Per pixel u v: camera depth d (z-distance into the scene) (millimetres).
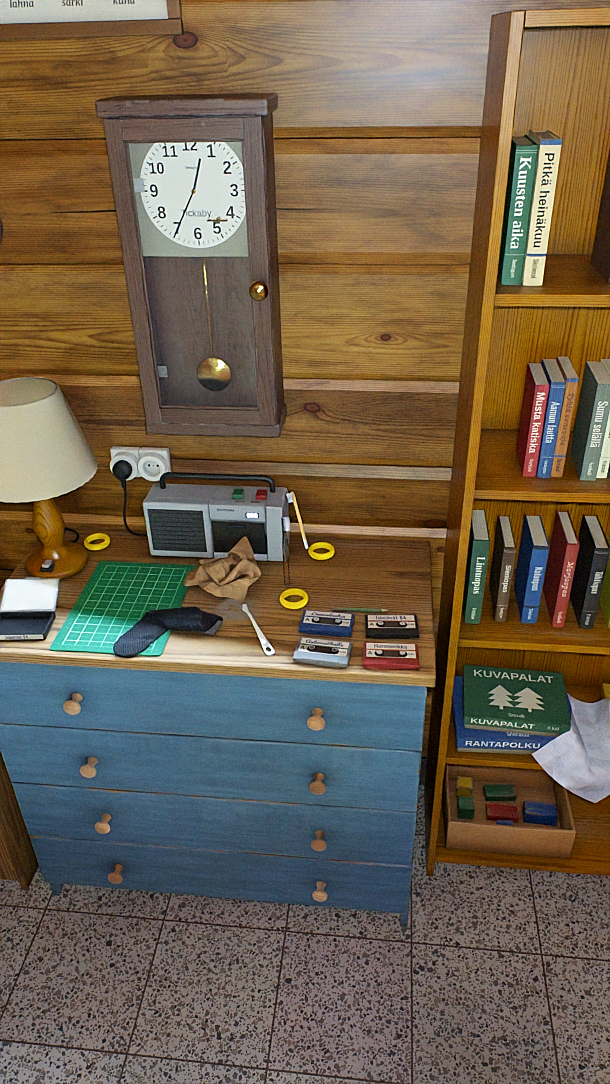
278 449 1717
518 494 1401
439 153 1369
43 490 1521
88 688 1539
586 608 1585
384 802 1626
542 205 1190
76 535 1846
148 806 1717
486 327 1235
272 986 1779
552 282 1268
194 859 1803
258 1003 1749
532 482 1424
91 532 1856
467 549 1461
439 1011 1726
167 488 1733
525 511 1718
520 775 2116
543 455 1414
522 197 1192
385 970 1804
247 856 1775
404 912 1826
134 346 1622
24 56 1358
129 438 1742
